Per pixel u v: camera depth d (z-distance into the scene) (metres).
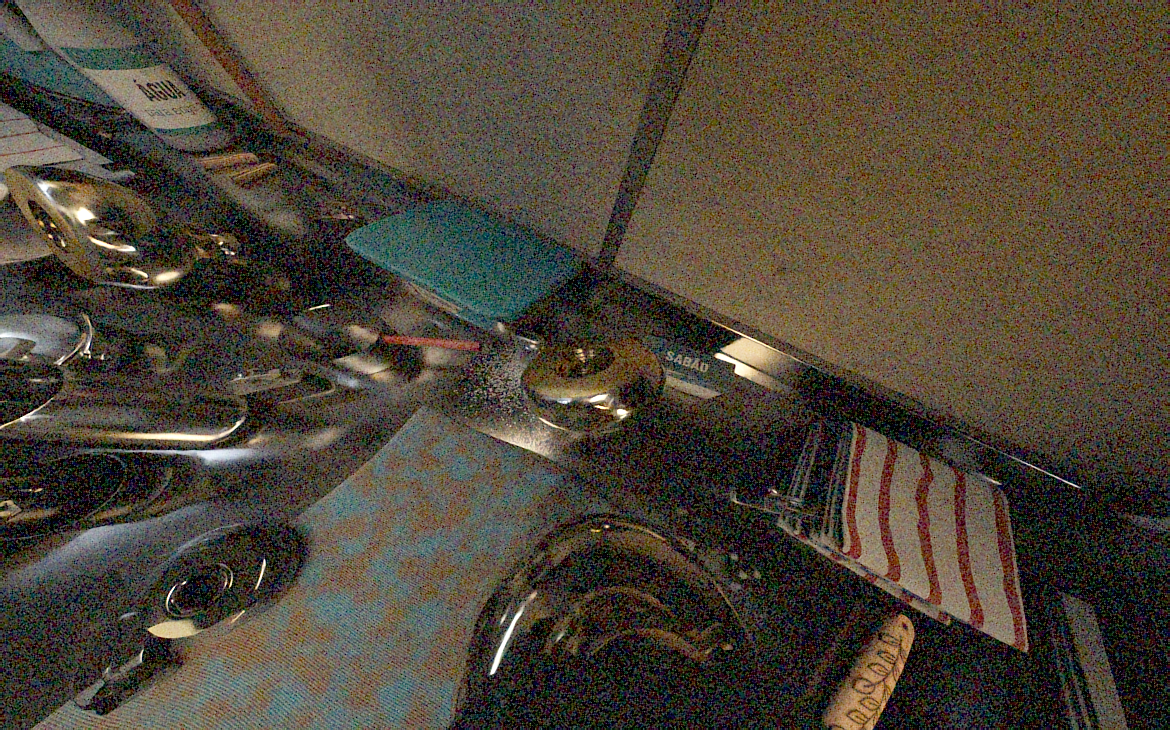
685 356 0.271
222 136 0.408
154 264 0.227
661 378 0.178
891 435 0.295
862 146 0.146
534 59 0.184
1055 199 0.131
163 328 0.256
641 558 0.108
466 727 0.051
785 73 0.138
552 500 0.224
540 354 0.227
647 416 0.277
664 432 0.270
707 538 0.226
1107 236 0.132
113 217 0.203
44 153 0.344
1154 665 0.182
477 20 0.181
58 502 0.156
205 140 0.396
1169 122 0.104
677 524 0.228
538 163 0.249
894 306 0.205
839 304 0.224
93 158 0.354
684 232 0.237
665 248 0.260
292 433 0.224
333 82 0.286
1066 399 0.202
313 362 0.214
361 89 0.276
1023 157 0.125
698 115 0.168
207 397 0.194
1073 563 0.296
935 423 0.256
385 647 0.168
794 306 0.246
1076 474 0.243
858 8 0.114
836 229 0.182
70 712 0.141
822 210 0.177
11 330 0.212
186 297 0.276
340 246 0.343
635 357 0.184
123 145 0.388
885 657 0.190
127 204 0.210
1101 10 0.094
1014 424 0.239
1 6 0.341
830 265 0.203
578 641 0.069
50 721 0.138
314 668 0.160
